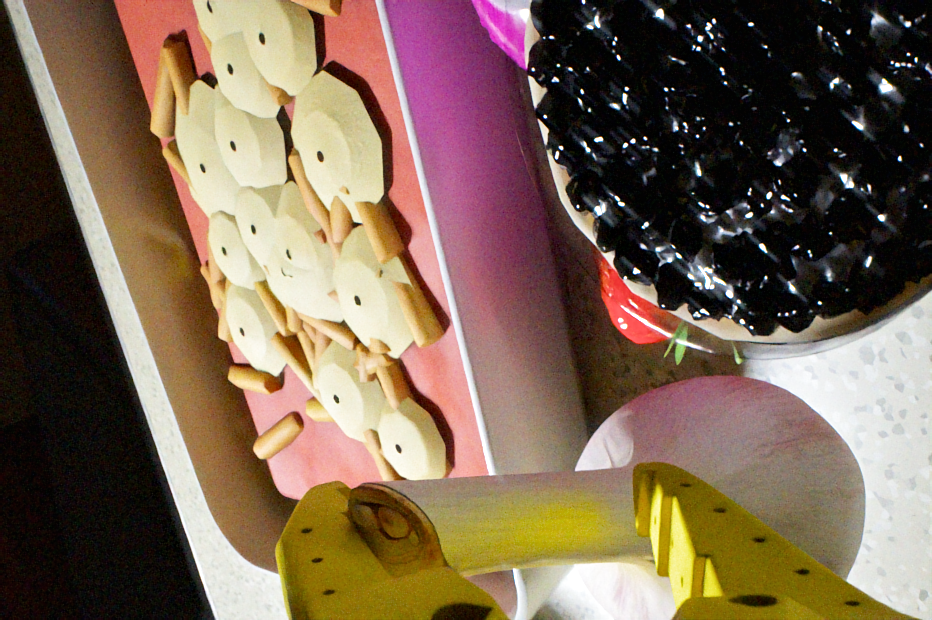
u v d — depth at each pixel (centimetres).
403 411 40.9
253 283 44.9
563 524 17.7
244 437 54.0
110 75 46.8
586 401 39.5
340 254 39.4
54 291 124.3
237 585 71.6
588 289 37.0
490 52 32.8
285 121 39.3
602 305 36.8
